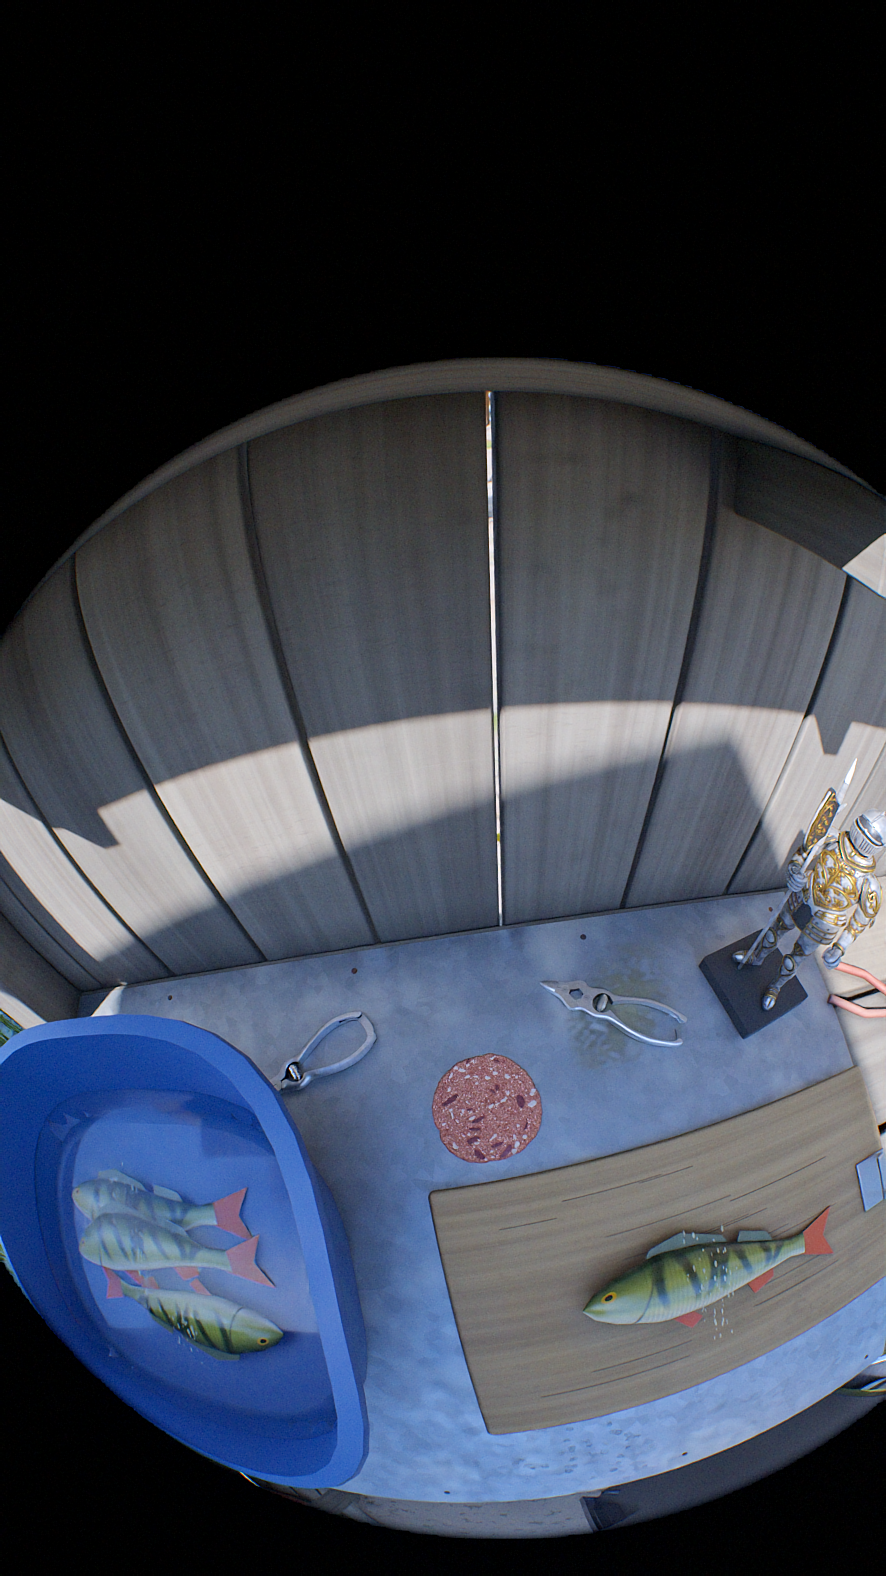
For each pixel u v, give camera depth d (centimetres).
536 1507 54.6
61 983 40.4
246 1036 42.3
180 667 20.2
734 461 12.5
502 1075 40.0
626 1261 31.3
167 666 19.7
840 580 18.9
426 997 44.4
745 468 12.3
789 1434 24.5
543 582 21.1
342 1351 17.8
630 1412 25.0
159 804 28.3
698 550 19.1
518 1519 49.4
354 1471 12.6
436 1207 33.8
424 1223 34.7
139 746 23.5
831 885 29.4
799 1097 36.9
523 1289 30.5
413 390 7.4
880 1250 28.2
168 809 28.6
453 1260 31.7
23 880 27.9
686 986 44.5
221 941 42.8
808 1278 28.4
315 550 17.0
